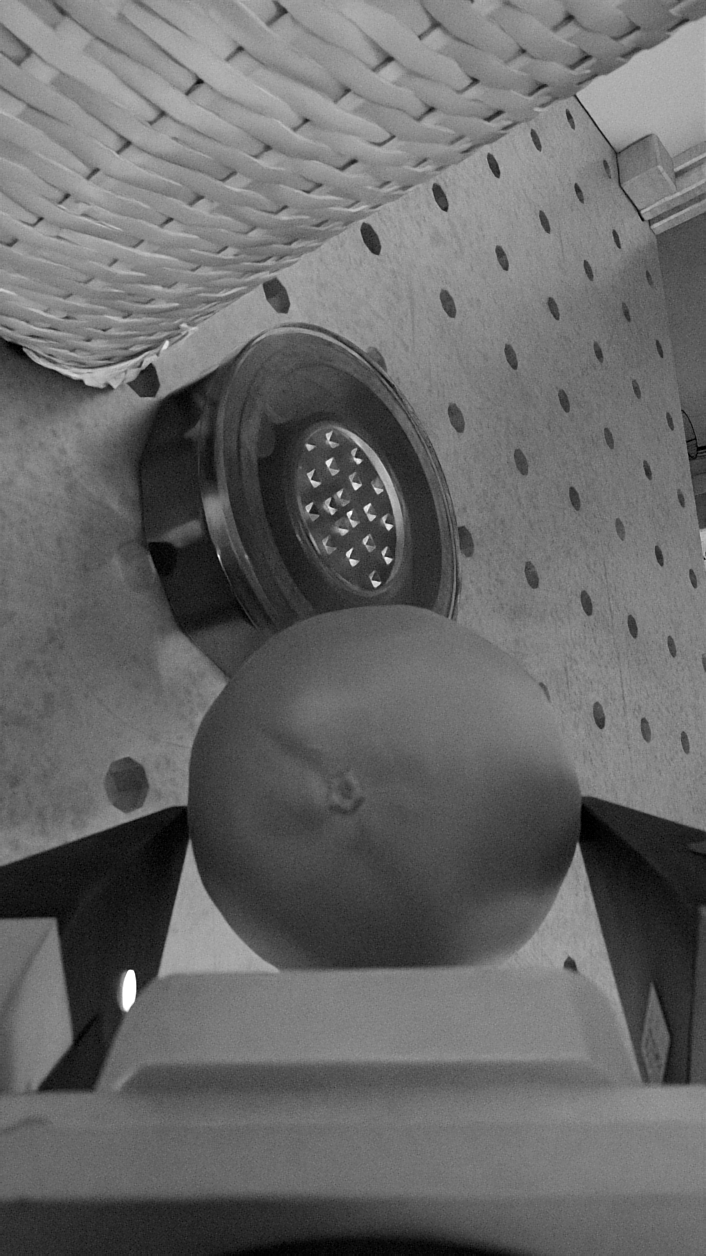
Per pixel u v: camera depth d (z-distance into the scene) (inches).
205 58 4.75
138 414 9.51
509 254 17.85
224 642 9.24
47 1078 3.74
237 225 6.44
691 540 22.95
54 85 4.86
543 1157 2.14
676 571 21.58
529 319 17.95
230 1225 2.10
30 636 7.99
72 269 6.49
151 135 5.22
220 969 8.83
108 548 8.84
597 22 5.18
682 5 5.43
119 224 6.04
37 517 8.30
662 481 22.16
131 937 4.93
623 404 21.15
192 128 5.22
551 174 20.59
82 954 4.16
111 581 8.79
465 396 15.21
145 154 5.38
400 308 14.15
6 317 7.23
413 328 14.34
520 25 5.01
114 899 4.65
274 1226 2.10
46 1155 2.21
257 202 6.17
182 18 4.51
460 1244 2.09
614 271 22.64
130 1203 2.09
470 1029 2.44
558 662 15.82
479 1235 2.08
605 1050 2.45
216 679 9.57
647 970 4.55
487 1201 2.06
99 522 8.82
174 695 9.09
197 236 6.43
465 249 16.37
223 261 6.92
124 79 4.84
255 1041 2.43
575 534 17.51
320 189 6.24
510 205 18.39
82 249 6.23
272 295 12.08
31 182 5.52
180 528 8.86
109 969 4.54
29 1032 3.57
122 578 9.51
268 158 5.64
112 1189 2.11
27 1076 3.54
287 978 2.67
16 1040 3.45
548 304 18.87
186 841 6.28
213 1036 2.45
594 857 5.68
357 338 13.03
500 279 17.28
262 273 7.88
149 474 9.20
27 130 5.11
